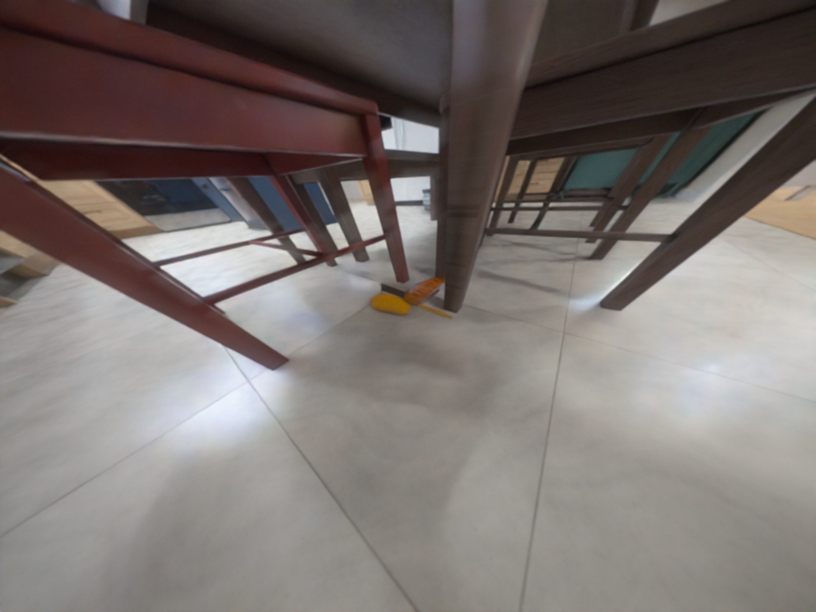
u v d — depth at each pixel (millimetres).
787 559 139
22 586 155
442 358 320
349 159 338
